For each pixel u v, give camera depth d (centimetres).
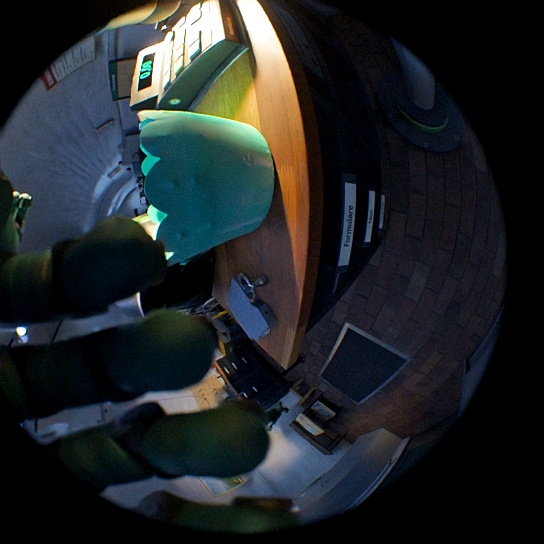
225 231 15.6
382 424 52.5
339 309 107.3
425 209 37.5
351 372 100.2
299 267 16.2
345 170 20.8
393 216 56.8
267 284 22.2
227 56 9.4
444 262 31.4
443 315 30.9
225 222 14.5
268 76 8.7
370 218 26.8
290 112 9.8
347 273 35.0
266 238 19.5
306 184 12.2
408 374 47.6
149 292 36.5
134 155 191.8
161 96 17.6
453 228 22.8
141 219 27.5
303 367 165.1
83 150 112.9
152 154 8.0
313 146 11.1
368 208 25.9
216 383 239.2
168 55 10.1
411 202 44.0
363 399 84.2
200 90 18.6
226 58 10.0
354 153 22.4
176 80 13.6
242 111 14.3
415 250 48.7
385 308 71.6
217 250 34.5
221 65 11.5
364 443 50.0
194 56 8.9
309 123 10.0
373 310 80.3
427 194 33.4
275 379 145.2
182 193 10.3
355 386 95.3
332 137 16.6
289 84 7.9
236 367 231.5
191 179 10.2
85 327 176.5
